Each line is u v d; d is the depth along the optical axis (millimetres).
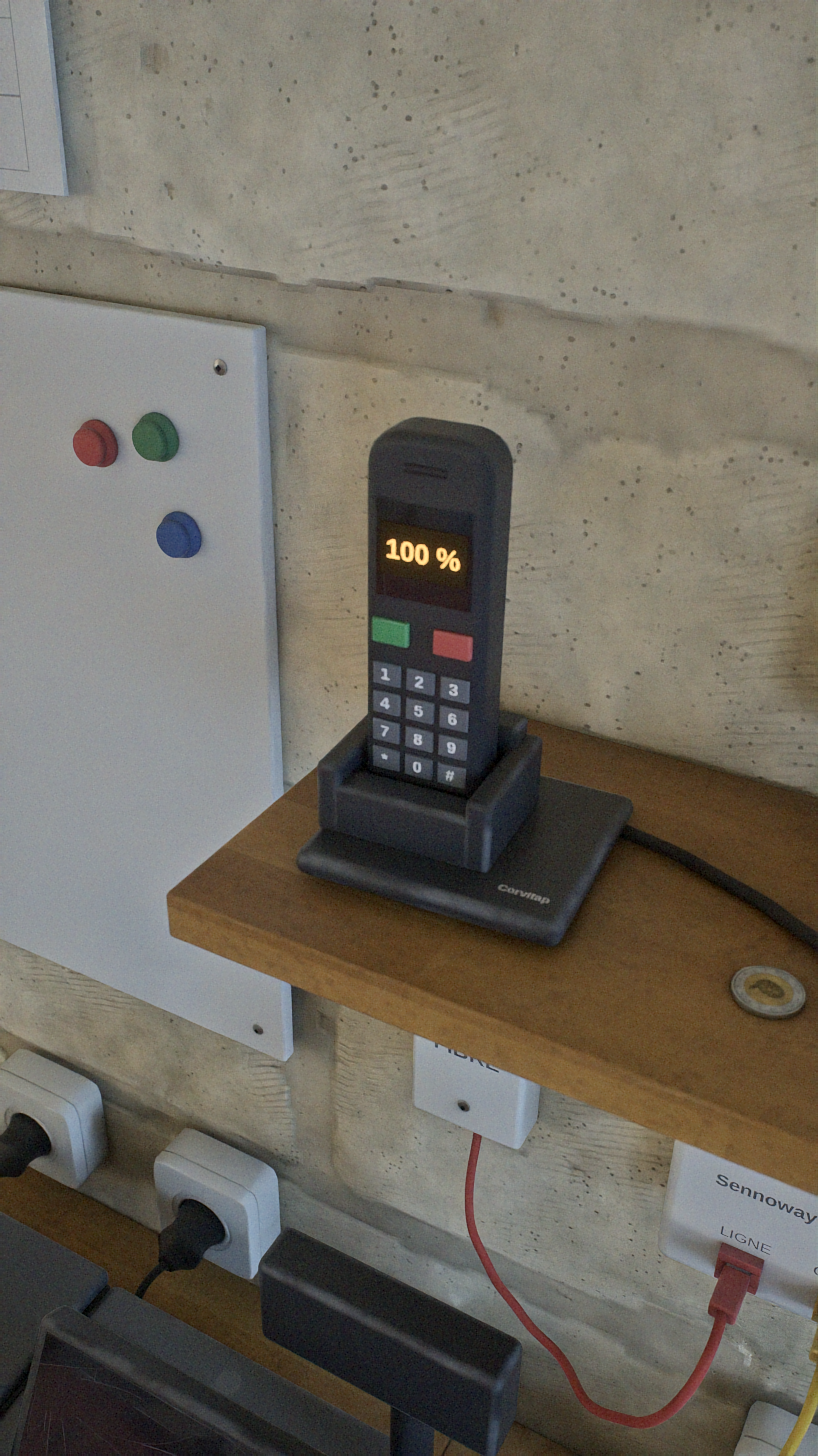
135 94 582
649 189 490
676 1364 790
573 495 564
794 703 554
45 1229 1011
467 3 495
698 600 555
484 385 564
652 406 534
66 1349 648
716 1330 614
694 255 494
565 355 544
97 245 637
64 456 680
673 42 465
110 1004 914
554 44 485
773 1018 439
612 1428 843
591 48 479
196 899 491
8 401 682
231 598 666
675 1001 446
